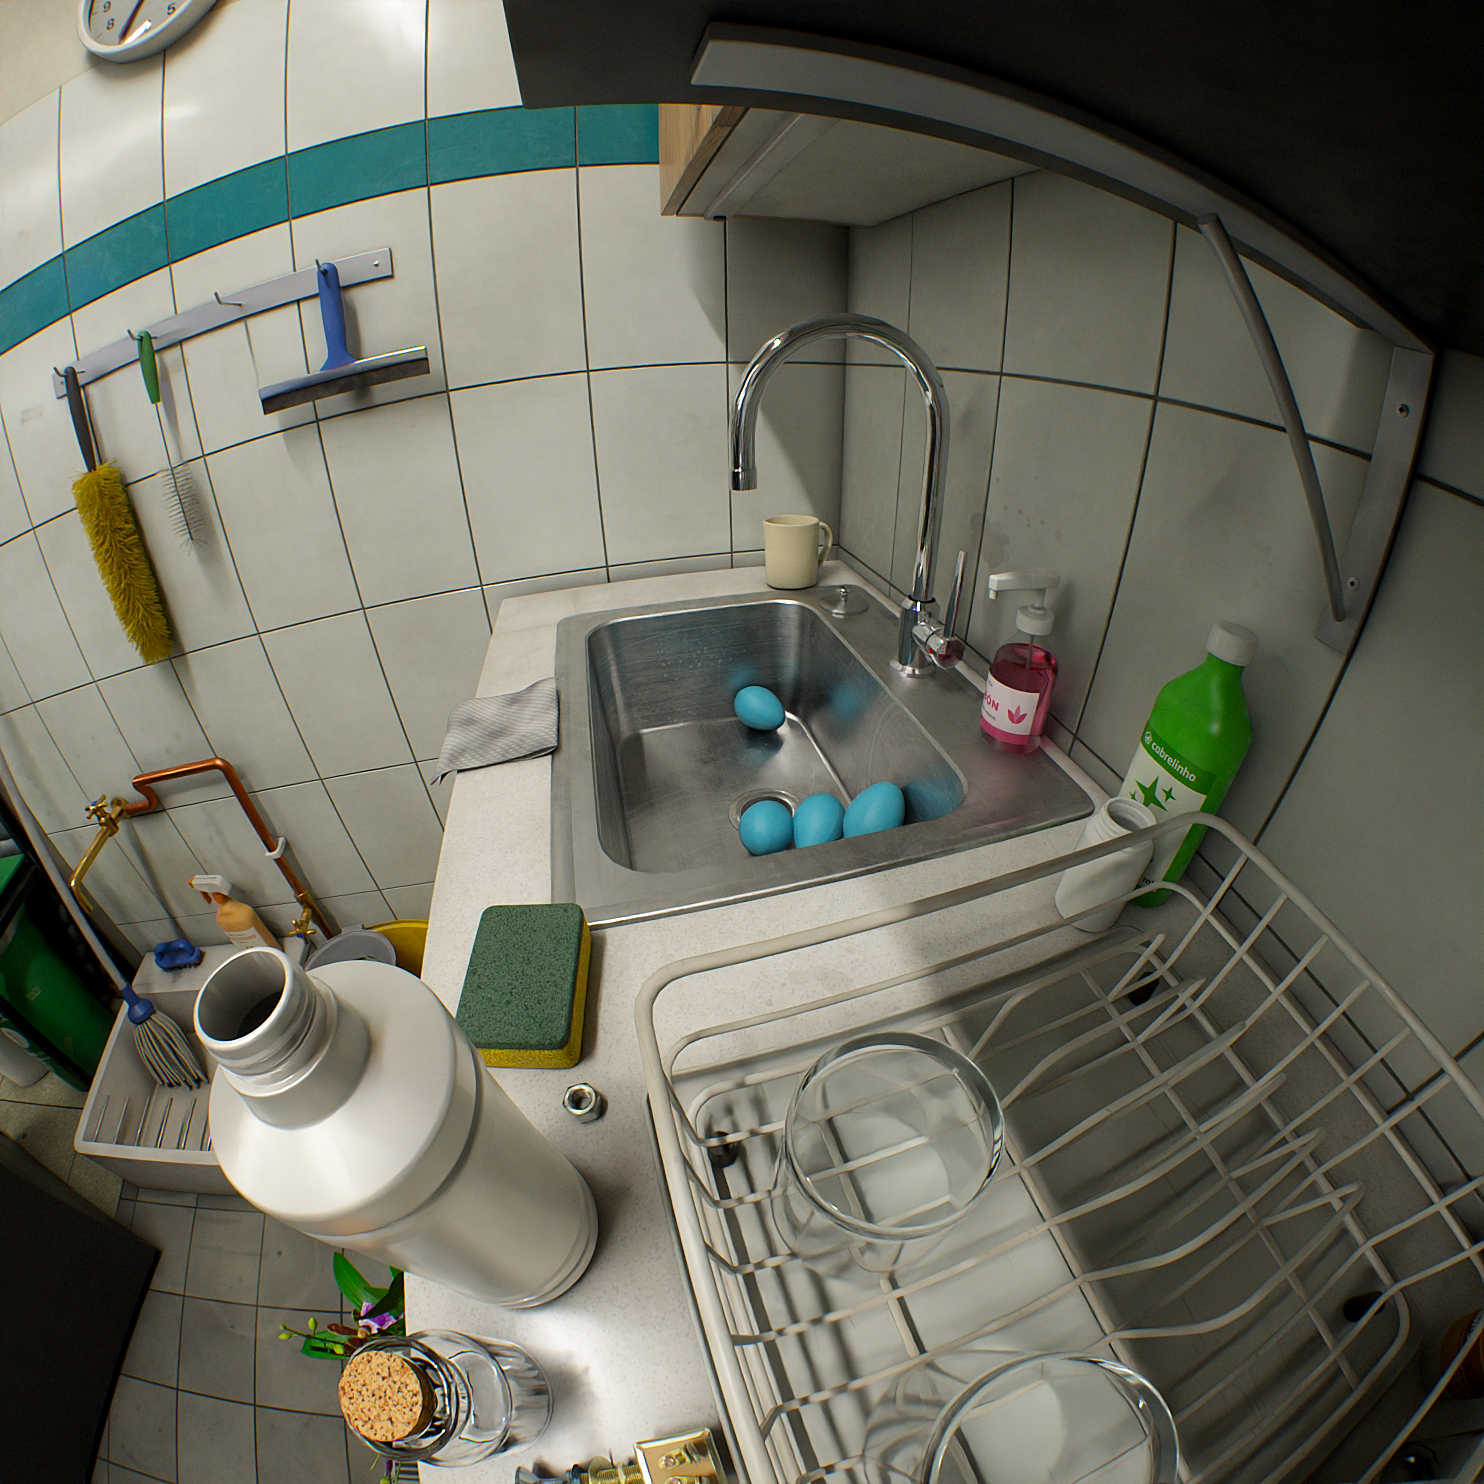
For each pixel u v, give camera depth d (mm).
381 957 1063
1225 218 115
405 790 1020
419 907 1185
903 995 335
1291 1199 182
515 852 431
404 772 999
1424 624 200
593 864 419
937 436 503
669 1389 168
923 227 526
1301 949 299
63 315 374
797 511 933
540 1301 186
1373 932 245
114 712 733
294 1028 100
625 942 367
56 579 574
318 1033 108
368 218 506
